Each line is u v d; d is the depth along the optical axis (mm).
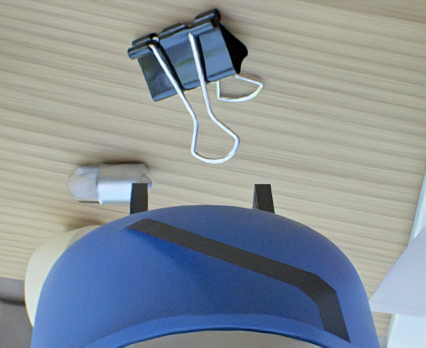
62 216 435
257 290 203
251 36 326
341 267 224
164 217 222
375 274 462
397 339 498
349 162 385
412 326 484
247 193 409
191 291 201
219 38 315
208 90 352
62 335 203
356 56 331
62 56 341
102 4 318
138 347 174
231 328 176
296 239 222
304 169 391
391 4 309
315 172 392
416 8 310
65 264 222
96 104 364
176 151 386
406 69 335
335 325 185
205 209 224
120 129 376
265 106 358
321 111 358
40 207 430
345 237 435
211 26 310
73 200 423
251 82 347
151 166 396
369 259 450
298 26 320
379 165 385
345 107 355
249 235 217
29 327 2656
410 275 259
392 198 405
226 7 315
